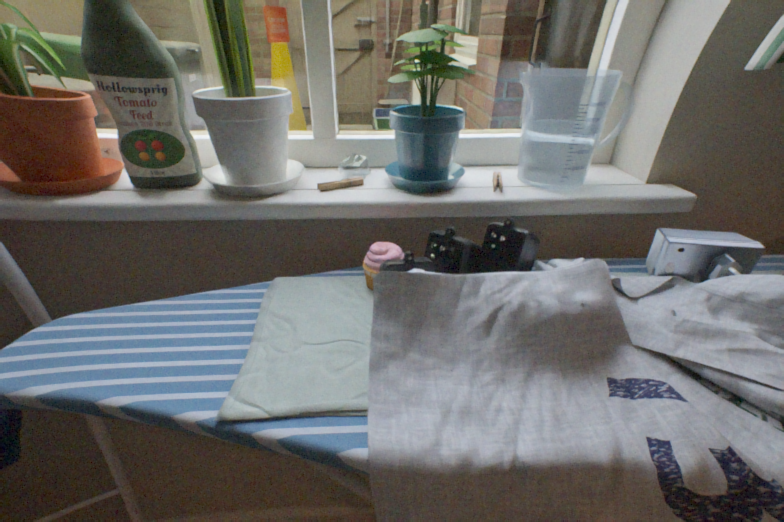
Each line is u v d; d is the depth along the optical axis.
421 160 0.588
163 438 0.884
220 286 0.703
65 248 0.657
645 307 0.505
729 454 0.333
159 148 0.583
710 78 0.576
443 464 0.326
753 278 0.461
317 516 1.028
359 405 0.372
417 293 0.417
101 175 0.597
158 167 0.595
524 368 0.397
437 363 0.404
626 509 0.332
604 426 0.352
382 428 0.349
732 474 0.328
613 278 0.491
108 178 0.610
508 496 0.331
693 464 0.331
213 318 0.489
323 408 0.369
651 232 0.686
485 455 0.331
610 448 0.336
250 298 0.526
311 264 0.689
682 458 0.333
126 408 0.379
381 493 0.335
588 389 0.387
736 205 0.669
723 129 0.610
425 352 0.409
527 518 0.338
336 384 0.393
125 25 0.522
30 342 0.457
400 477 0.327
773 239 0.702
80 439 0.868
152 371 0.414
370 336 0.456
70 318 0.491
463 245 0.476
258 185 0.569
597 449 0.335
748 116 0.604
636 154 0.663
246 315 0.494
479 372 0.398
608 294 0.412
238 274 0.693
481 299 0.420
